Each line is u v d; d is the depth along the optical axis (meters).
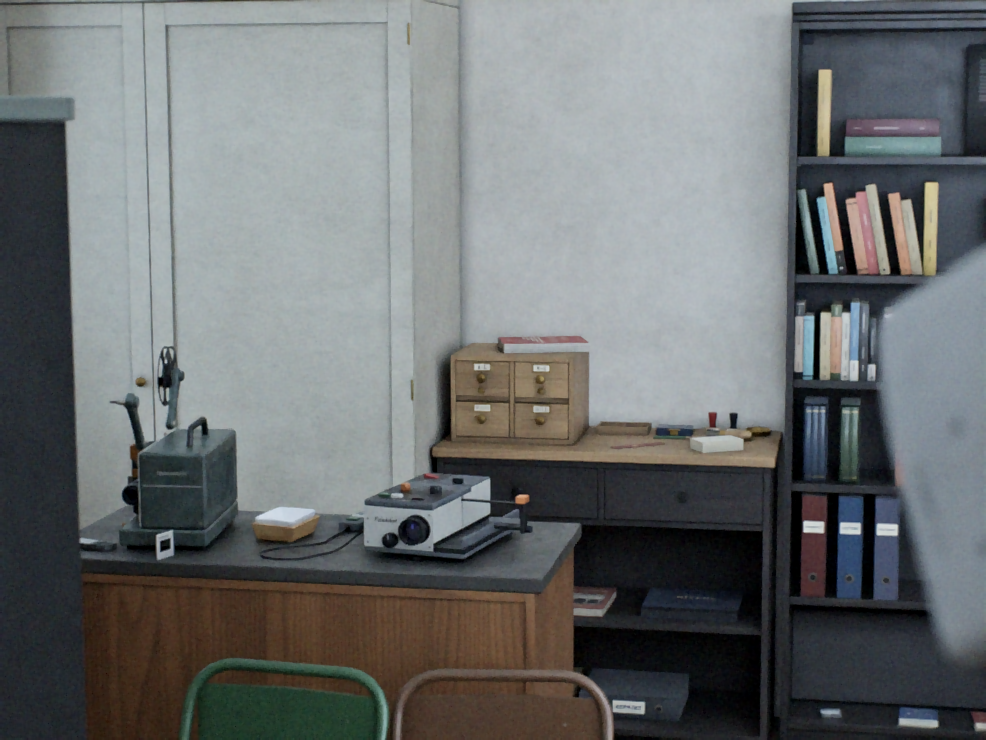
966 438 0.475
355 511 5.288
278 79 5.169
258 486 5.333
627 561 5.755
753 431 5.543
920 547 0.496
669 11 5.547
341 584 3.726
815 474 5.382
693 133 5.580
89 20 5.242
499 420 5.444
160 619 3.809
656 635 5.768
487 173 5.713
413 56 5.114
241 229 5.245
